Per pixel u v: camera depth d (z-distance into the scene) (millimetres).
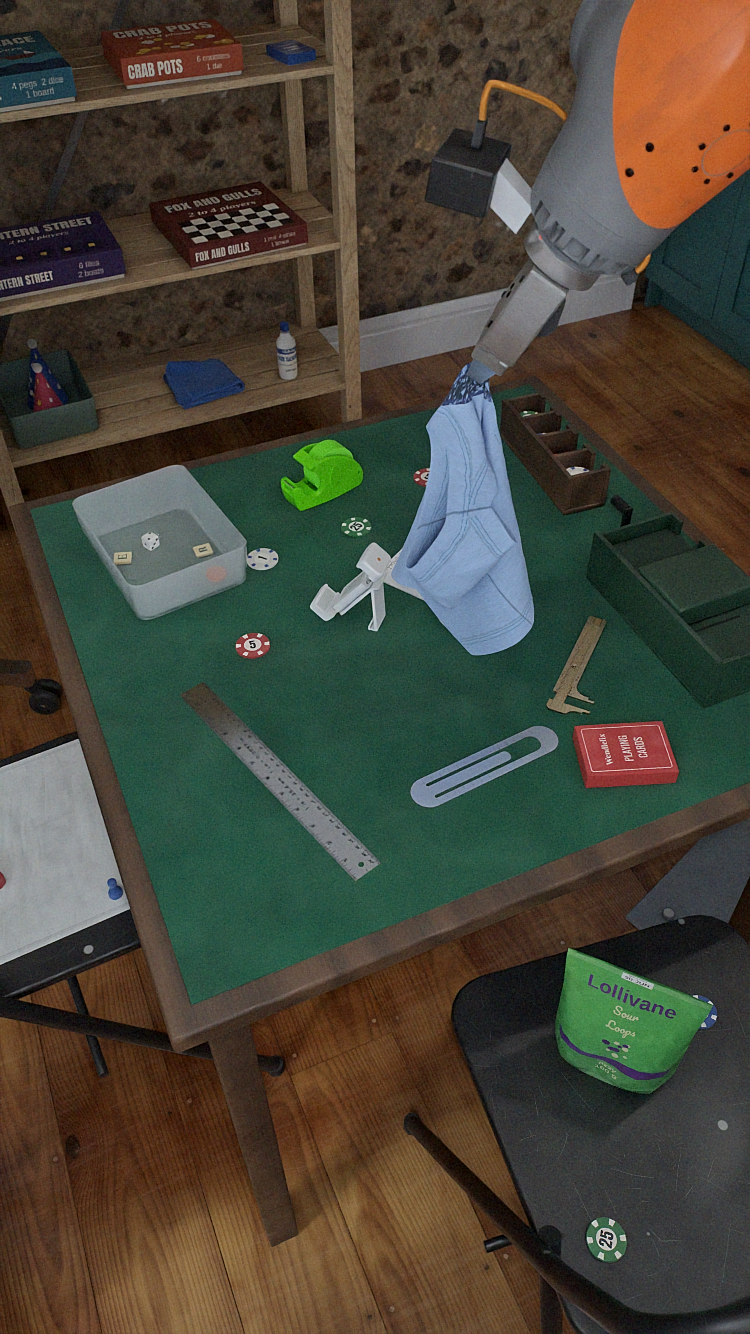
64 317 2587
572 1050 1064
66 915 1236
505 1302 1341
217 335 2789
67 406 2362
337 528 1300
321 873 942
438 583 949
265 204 2355
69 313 2585
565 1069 1098
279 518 1316
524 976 1174
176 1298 1349
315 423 2818
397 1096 1530
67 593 1219
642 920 1718
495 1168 1457
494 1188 1439
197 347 2719
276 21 2281
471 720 1071
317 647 1150
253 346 2719
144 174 2439
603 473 1286
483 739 1052
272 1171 1200
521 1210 1418
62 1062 1573
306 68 2054
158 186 2467
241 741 1054
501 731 1060
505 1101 1075
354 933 899
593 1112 1066
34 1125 1507
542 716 1073
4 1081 1553
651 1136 1049
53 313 2567
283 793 1007
